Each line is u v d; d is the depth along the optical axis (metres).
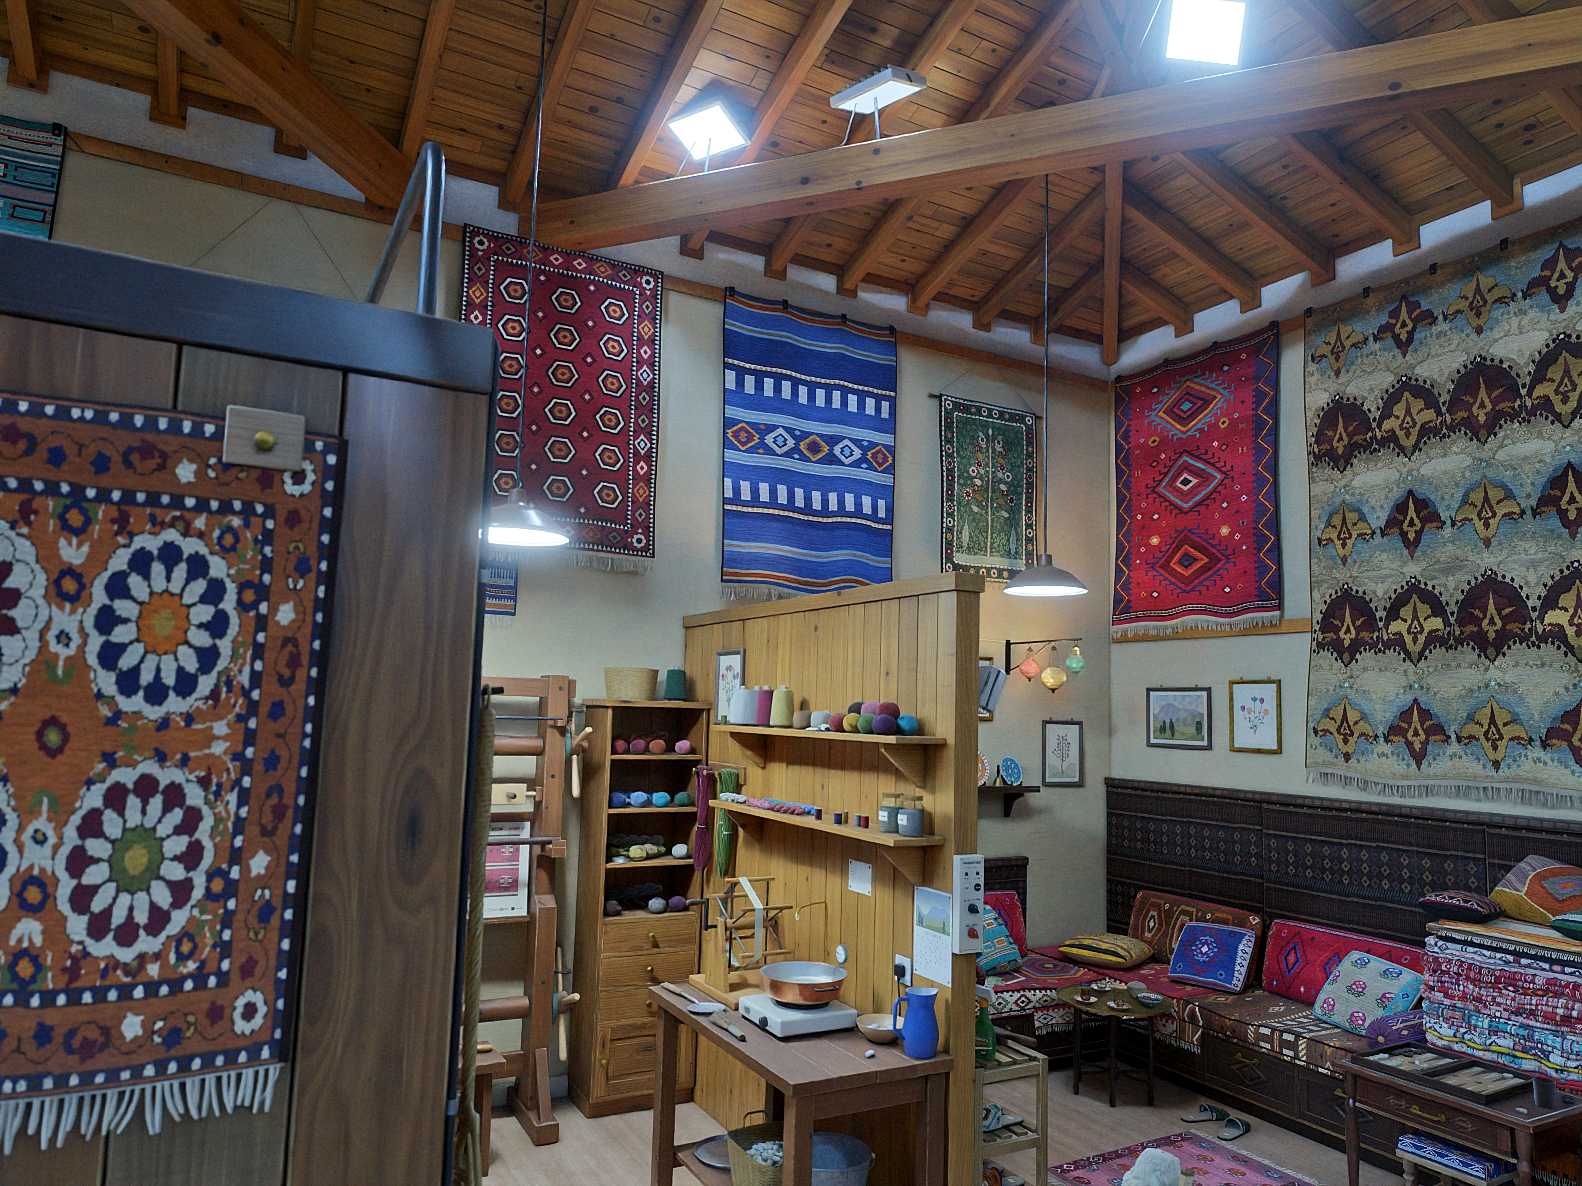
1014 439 6.472
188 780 0.978
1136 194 5.582
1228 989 5.338
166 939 0.960
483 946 4.769
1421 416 5.053
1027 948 6.049
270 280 4.552
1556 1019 3.860
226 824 0.991
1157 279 6.269
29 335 0.960
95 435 0.969
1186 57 4.074
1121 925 6.473
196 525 1.001
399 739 1.087
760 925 3.774
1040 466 6.619
